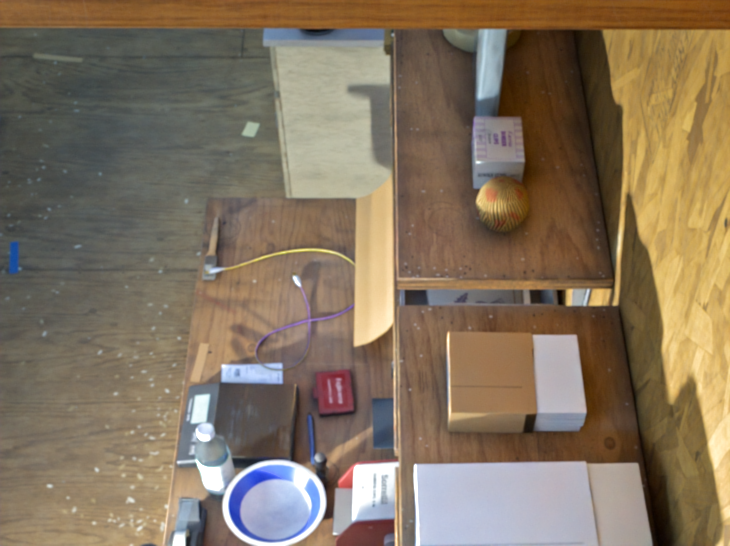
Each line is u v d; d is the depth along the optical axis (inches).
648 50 37.97
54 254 131.45
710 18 22.00
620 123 42.51
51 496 112.27
